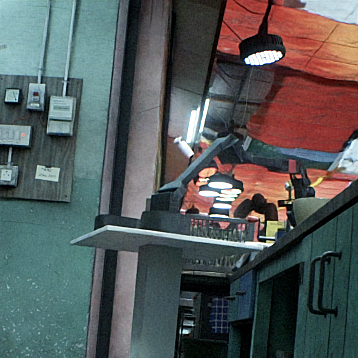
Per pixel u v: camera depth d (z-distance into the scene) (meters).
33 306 3.676
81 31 3.729
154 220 2.137
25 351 3.668
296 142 8.032
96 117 3.707
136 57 3.714
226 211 10.187
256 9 5.043
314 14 4.954
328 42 5.361
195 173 2.238
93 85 3.714
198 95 6.755
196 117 7.447
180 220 2.152
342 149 8.120
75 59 3.724
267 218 5.907
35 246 3.689
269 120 7.616
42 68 3.727
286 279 2.826
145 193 3.682
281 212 12.777
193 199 12.846
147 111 3.699
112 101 3.707
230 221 3.896
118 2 3.730
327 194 10.983
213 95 7.532
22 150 3.700
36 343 3.668
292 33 5.309
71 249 3.682
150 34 3.717
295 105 7.051
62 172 3.688
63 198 3.682
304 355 1.742
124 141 3.692
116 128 3.660
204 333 6.141
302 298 1.828
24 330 3.673
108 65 3.716
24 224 3.695
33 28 3.739
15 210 3.700
